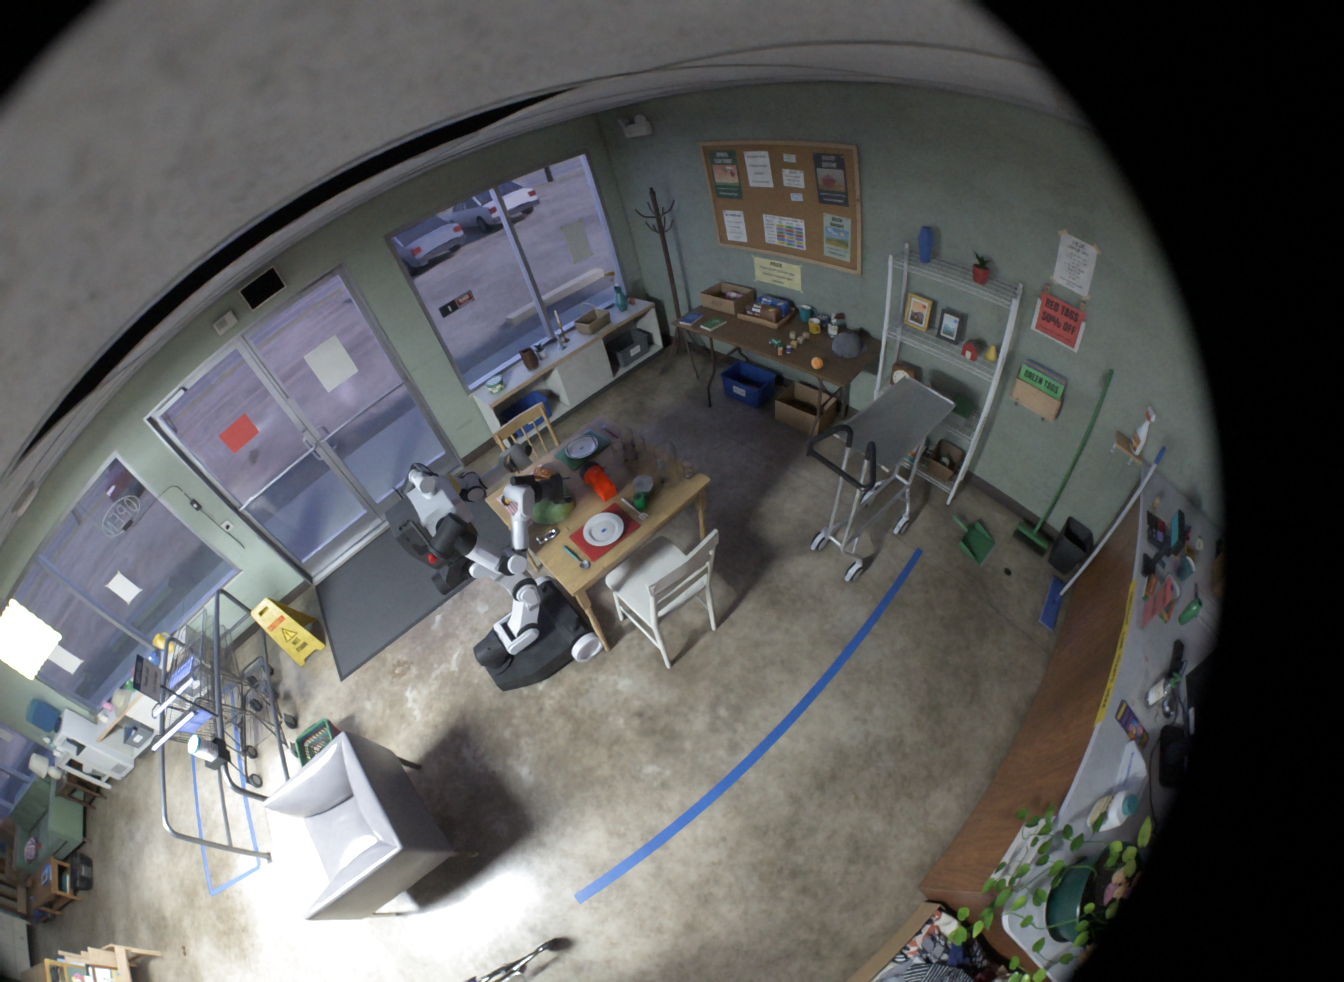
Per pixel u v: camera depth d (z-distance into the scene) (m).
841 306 2.387
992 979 0.510
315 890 2.054
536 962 1.549
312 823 1.912
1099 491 1.197
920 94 0.934
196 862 2.341
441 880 1.955
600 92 0.717
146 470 2.539
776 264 2.618
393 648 3.095
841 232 1.988
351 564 3.864
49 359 0.176
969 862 0.905
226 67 0.060
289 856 2.246
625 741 2.171
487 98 0.356
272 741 2.905
